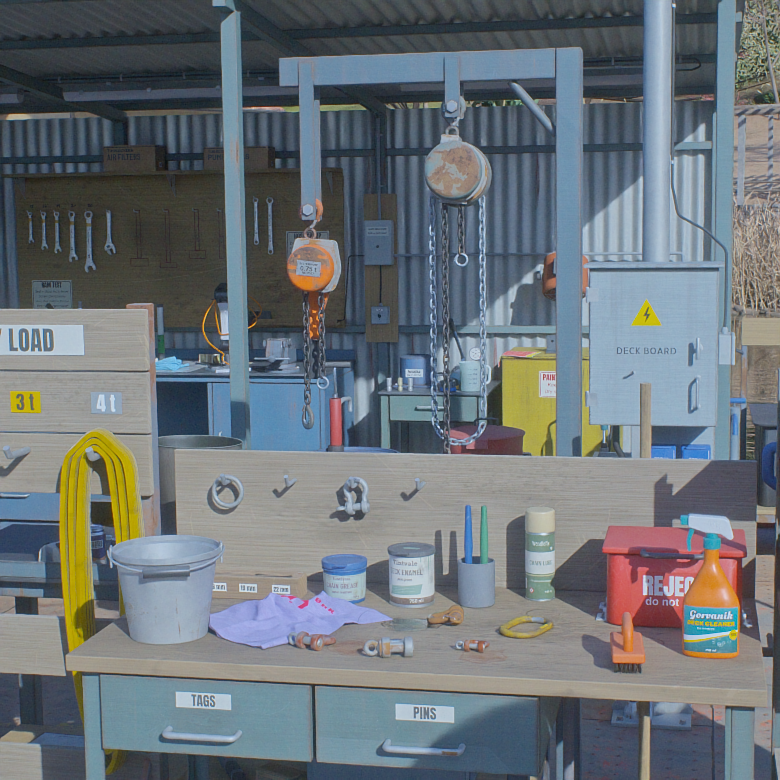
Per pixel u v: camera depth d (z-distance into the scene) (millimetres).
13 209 8549
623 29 6263
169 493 3830
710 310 4630
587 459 3286
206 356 8143
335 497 3415
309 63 3629
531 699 2728
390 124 8047
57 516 7909
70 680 5528
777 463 3184
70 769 3574
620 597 3033
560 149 3533
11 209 8549
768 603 6467
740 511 3232
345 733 2809
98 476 3468
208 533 3488
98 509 8319
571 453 3615
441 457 3353
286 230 8133
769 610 6355
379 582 3418
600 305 4697
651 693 2669
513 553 3346
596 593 3304
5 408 3495
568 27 6031
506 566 3352
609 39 6487
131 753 3537
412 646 2834
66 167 8435
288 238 8135
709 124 7707
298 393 7573
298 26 6299
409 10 5960
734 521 3237
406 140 8034
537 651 2877
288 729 2832
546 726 2866
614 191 7845
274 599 3148
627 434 7983
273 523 3453
